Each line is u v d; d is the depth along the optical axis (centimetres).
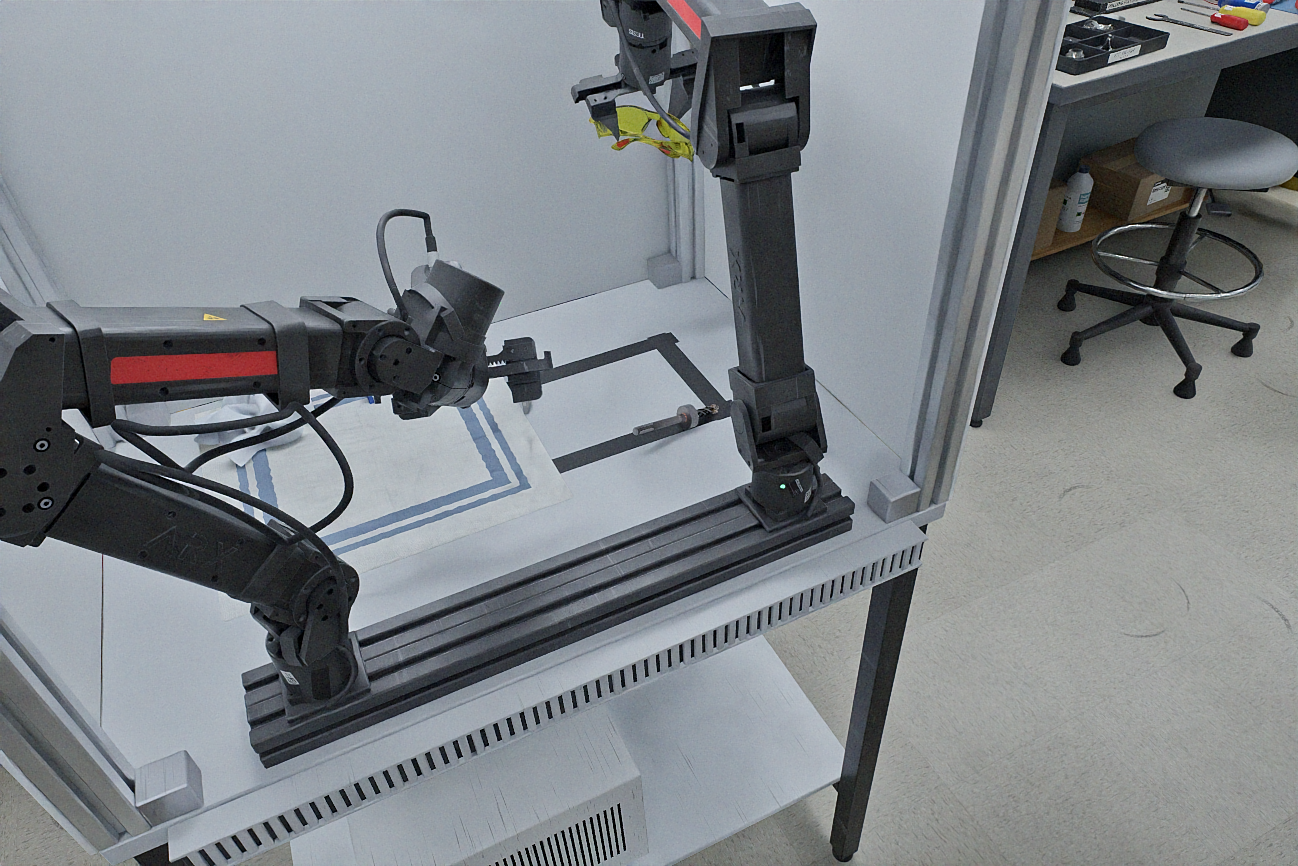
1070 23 193.9
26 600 74.6
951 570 198.8
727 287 130.7
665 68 98.6
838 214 99.0
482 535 96.8
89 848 71.3
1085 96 178.0
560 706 83.2
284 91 100.8
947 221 77.3
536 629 81.7
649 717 148.3
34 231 98.3
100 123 95.1
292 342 60.1
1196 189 230.4
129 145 97.4
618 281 135.1
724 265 129.3
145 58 93.5
